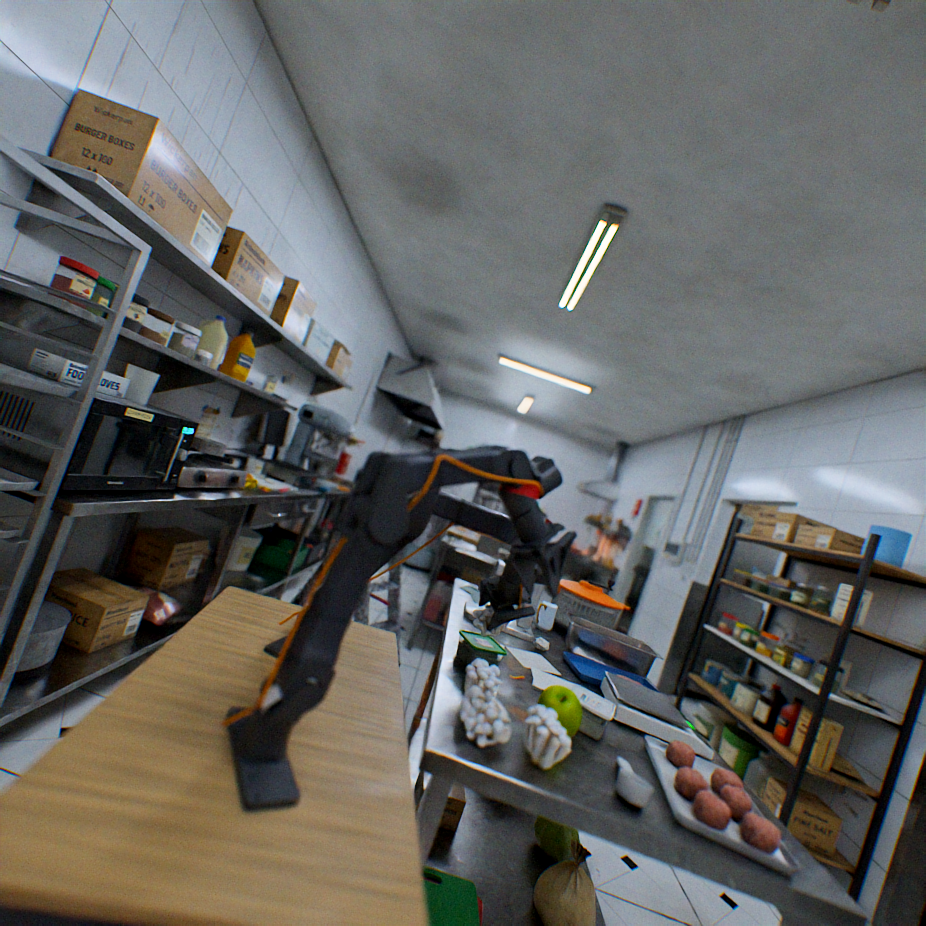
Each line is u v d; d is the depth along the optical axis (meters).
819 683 2.436
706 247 2.543
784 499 3.807
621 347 4.251
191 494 1.850
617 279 3.166
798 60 1.516
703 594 4.701
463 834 1.487
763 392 4.125
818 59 1.493
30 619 1.283
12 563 1.165
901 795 2.234
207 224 1.838
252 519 2.372
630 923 1.681
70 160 1.448
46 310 1.441
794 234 2.236
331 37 2.063
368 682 0.977
